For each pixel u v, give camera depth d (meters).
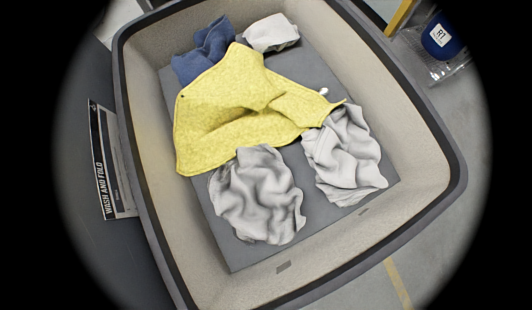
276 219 0.384
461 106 1.120
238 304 0.297
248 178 0.409
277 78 0.517
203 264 0.360
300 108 0.450
